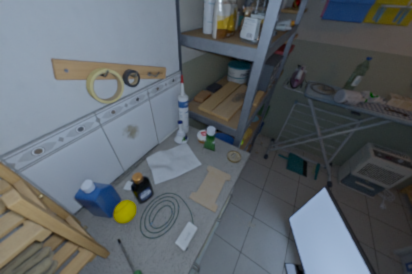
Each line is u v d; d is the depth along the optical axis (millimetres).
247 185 1601
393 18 933
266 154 1866
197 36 641
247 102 662
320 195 982
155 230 510
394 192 1610
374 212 1450
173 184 633
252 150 1961
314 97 1248
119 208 491
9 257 236
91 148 495
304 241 1090
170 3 548
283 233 1291
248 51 553
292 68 1557
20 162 360
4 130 325
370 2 867
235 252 1184
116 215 484
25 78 322
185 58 829
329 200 908
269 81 1098
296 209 1441
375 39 1169
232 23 610
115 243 480
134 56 509
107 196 490
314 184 1641
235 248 1202
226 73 1389
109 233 498
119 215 482
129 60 500
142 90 579
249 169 1747
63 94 387
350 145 1654
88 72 401
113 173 614
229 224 1325
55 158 419
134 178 492
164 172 658
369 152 1377
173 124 846
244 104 675
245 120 718
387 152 1360
